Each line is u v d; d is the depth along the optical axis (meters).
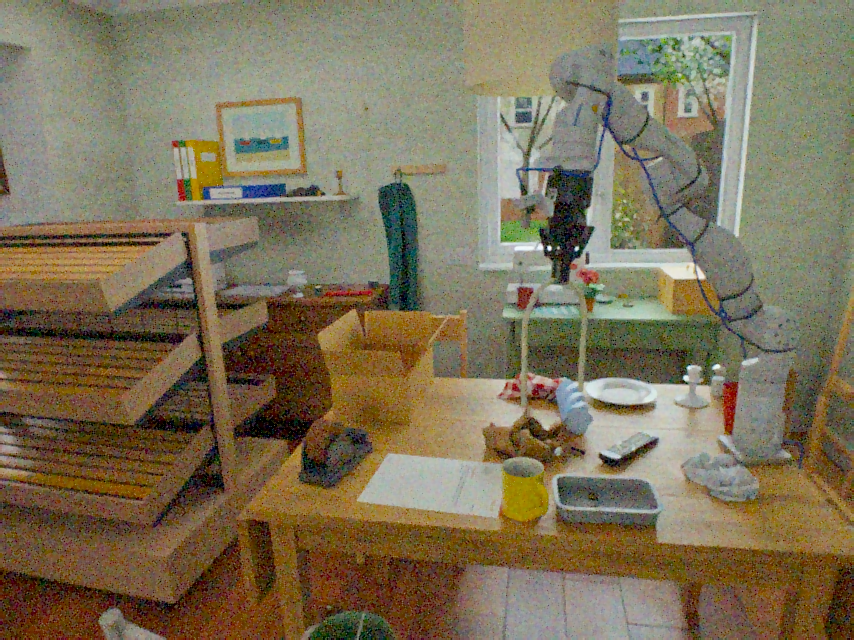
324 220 3.191
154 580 1.843
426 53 2.861
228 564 2.122
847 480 2.349
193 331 2.140
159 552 1.826
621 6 2.645
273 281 3.346
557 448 1.358
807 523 1.032
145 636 0.686
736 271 1.121
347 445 1.277
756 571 1.034
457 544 1.136
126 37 3.122
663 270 2.747
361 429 1.376
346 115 3.016
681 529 1.034
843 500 2.358
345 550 1.191
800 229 2.753
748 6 2.548
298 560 1.215
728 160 2.811
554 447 1.294
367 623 1.032
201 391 2.507
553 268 0.925
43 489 1.827
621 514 1.044
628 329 2.570
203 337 2.013
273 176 3.178
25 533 1.942
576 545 1.032
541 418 1.525
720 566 1.045
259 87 3.061
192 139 2.934
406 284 3.195
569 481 1.168
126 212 3.271
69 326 2.285
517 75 1.069
